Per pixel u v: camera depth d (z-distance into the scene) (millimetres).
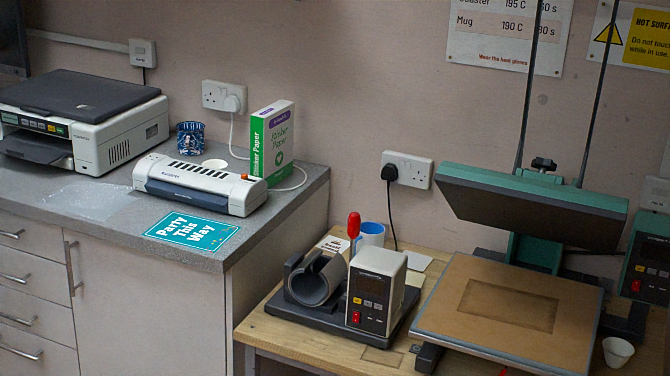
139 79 2422
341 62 2105
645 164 1872
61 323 2136
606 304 1992
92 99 2178
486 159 2040
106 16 2378
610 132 1877
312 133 2234
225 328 1878
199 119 2385
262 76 2228
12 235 2008
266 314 1876
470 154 2054
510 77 1926
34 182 2056
